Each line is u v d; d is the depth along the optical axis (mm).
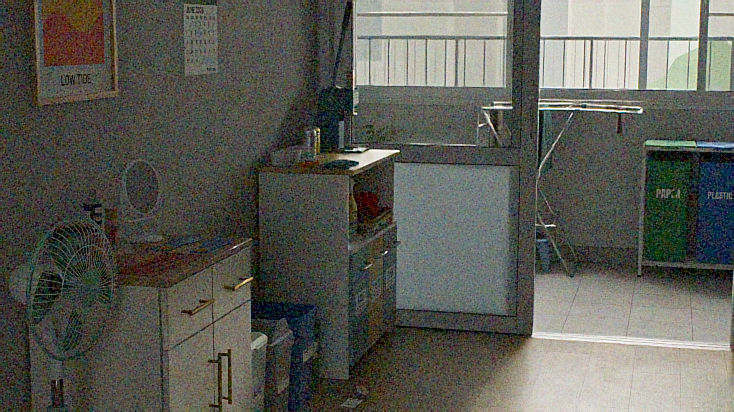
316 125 5273
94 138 3368
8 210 2943
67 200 3231
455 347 5207
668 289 6404
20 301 2746
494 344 5259
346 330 4688
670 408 4369
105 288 2888
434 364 4939
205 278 3171
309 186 4640
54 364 2762
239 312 3434
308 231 4668
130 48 3567
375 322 5062
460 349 5174
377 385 4642
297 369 4293
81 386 3019
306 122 5324
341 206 4618
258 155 4719
